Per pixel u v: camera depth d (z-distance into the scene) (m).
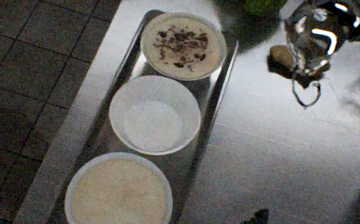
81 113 0.708
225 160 0.697
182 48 0.737
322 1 0.485
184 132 0.679
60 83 1.683
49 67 1.711
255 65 0.792
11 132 1.567
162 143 0.686
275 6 0.817
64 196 0.631
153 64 0.712
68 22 1.823
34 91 1.654
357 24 0.487
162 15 0.754
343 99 0.779
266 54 0.807
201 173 0.683
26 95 1.642
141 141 0.683
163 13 0.799
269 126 0.736
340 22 0.484
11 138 1.556
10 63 1.699
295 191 0.686
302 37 0.491
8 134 1.562
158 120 0.704
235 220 0.654
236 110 0.743
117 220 0.591
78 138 0.687
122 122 0.679
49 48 1.752
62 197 0.627
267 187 0.684
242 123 0.733
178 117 0.701
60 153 0.672
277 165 0.704
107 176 0.616
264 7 0.791
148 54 0.720
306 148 0.724
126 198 0.607
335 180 0.703
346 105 0.773
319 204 0.681
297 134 0.735
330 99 0.776
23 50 1.734
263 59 0.800
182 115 0.696
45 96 1.649
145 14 0.793
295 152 0.718
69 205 0.586
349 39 0.514
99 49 0.770
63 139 0.683
